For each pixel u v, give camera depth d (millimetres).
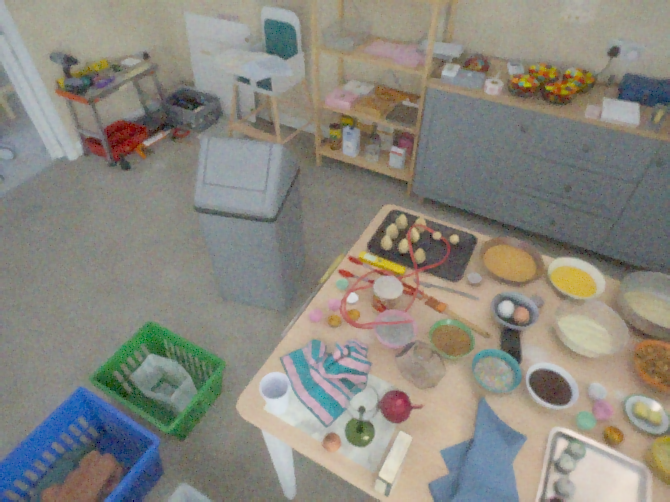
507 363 1114
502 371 1097
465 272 1377
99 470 1549
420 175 2590
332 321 1248
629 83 2013
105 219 2705
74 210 2768
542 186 2260
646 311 1232
